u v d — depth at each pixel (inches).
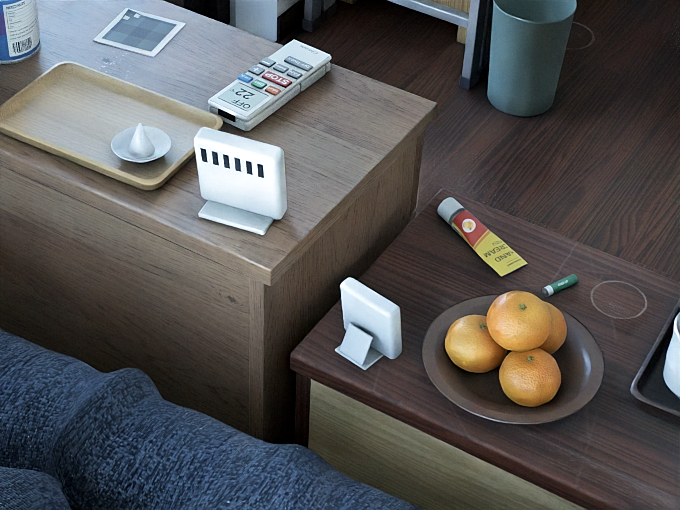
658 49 124.33
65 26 65.00
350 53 121.73
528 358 52.43
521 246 60.61
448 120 114.82
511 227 61.55
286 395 59.89
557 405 52.59
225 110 59.29
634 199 107.99
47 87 60.80
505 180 109.10
